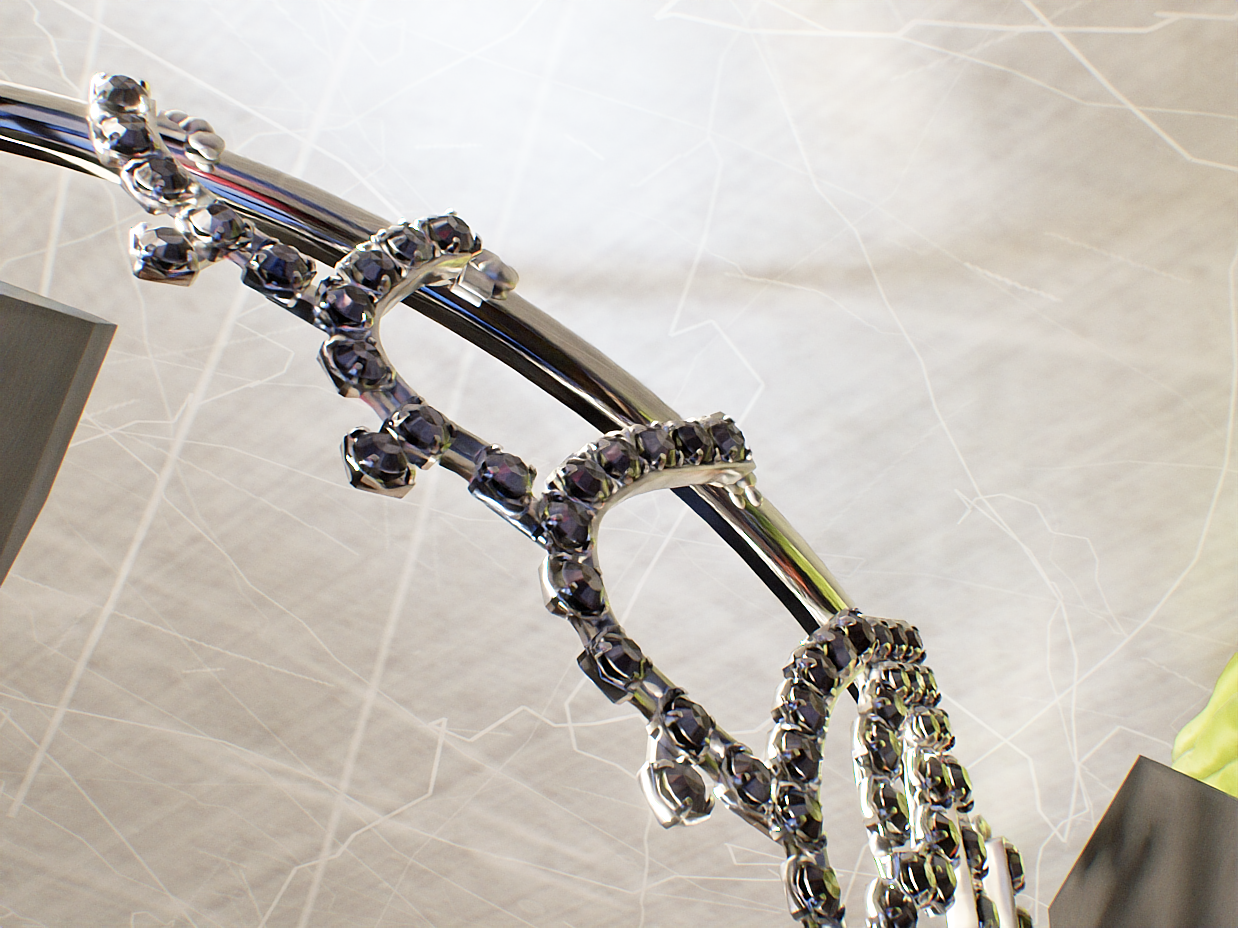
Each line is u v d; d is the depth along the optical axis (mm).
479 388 222
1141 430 213
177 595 252
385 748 268
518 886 286
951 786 133
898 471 222
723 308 209
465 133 198
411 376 222
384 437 110
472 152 200
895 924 118
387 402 114
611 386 130
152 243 113
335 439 230
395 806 277
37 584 255
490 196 203
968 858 133
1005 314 205
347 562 244
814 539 231
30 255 217
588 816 273
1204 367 206
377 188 205
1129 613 232
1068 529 224
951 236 199
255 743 271
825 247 202
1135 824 125
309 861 289
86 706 271
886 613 237
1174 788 123
